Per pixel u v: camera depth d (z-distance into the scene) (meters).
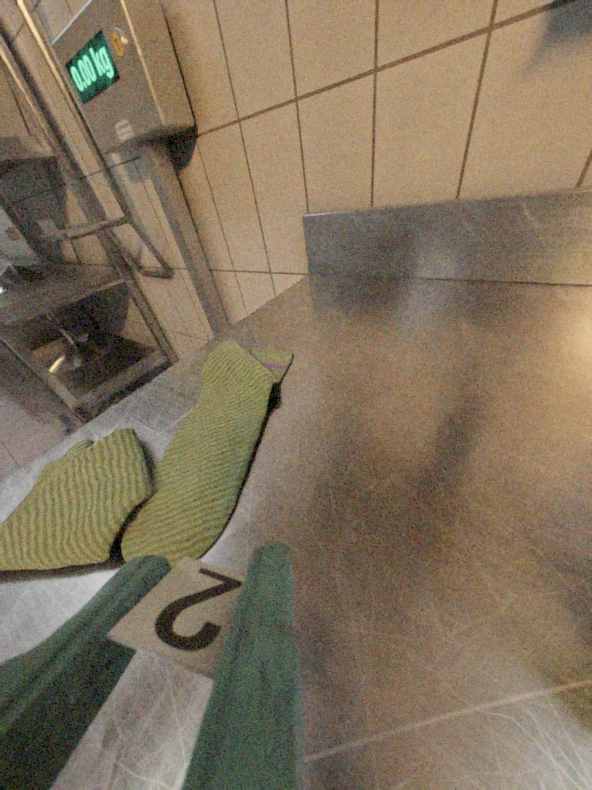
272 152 0.455
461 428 0.201
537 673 0.108
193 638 0.065
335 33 0.330
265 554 0.078
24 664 0.050
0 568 0.165
